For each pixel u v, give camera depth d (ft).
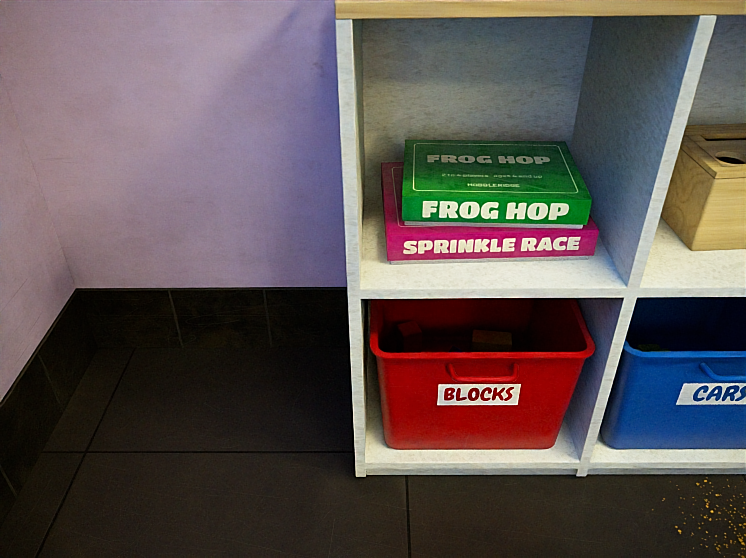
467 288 2.886
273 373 4.467
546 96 3.546
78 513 3.565
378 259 3.087
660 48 2.514
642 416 3.450
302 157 3.833
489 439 3.584
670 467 3.597
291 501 3.613
